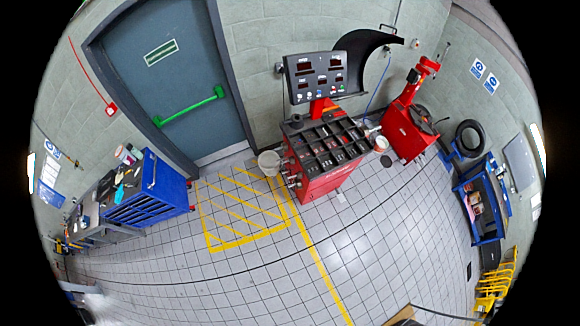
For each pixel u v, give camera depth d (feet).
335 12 2.444
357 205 5.367
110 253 3.442
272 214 5.335
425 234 4.360
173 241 4.631
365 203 5.387
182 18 1.677
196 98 3.661
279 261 4.488
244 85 3.609
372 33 2.206
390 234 4.656
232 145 6.108
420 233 4.440
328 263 4.377
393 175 5.903
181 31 1.934
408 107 5.471
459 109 4.411
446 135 6.015
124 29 0.901
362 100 6.277
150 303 2.743
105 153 2.391
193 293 3.599
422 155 6.385
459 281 2.290
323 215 5.259
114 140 2.421
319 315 3.341
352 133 3.467
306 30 2.800
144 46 1.633
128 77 1.895
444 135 6.181
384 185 5.699
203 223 5.117
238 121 5.196
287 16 2.349
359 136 3.422
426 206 4.995
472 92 3.029
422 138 4.574
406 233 4.562
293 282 4.088
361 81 4.211
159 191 3.404
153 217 4.074
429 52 4.299
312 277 4.154
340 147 3.129
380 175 5.939
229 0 1.605
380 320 2.778
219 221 5.184
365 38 2.606
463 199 4.285
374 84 5.535
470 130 4.016
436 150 6.540
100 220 2.143
